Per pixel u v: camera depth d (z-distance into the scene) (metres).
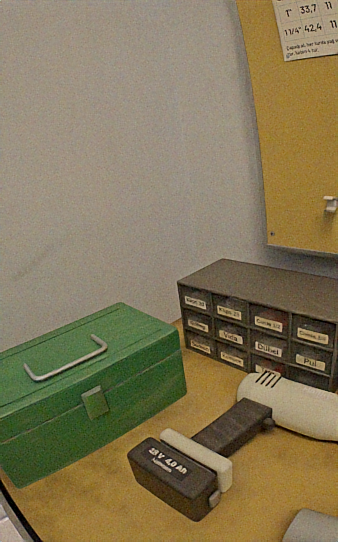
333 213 0.536
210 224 0.817
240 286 0.604
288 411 0.422
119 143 0.673
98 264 0.678
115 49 0.626
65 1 0.524
